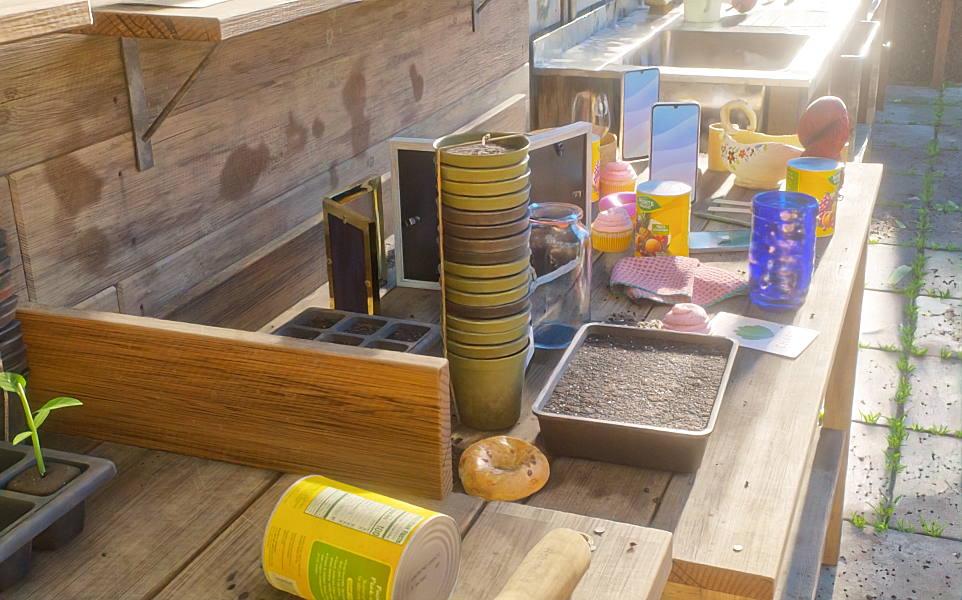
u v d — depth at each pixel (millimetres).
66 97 1145
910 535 2446
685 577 990
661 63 3068
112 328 943
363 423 888
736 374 1317
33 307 975
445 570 754
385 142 1814
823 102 1790
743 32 2990
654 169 1880
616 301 1529
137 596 790
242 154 1441
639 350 1283
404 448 883
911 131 5597
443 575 752
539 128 2645
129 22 1066
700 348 1282
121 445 984
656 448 1108
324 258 1597
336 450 906
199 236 1375
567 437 1134
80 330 955
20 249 1118
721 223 1819
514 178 1109
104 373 962
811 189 1721
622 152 2148
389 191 1766
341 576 721
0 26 790
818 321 1453
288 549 742
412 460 884
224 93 1391
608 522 859
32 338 976
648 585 788
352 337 1307
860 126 4820
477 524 859
